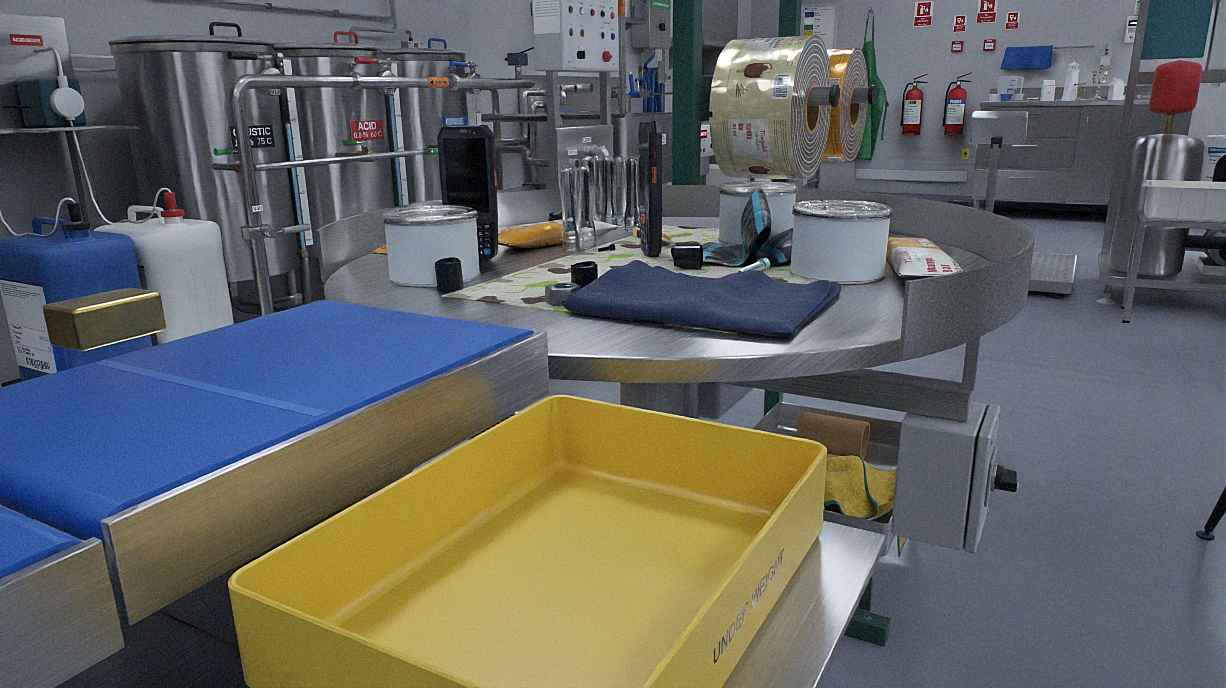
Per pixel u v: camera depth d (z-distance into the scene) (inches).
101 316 21.14
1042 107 245.87
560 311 30.21
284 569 14.76
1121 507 79.59
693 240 44.29
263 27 130.05
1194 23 157.00
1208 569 69.10
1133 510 78.98
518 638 15.33
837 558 17.98
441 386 19.52
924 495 33.63
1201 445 92.99
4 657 11.30
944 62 278.07
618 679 14.20
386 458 18.20
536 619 15.88
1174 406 104.48
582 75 211.66
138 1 112.86
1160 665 57.74
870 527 59.94
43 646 11.74
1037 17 261.72
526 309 30.59
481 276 36.46
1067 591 66.45
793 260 35.04
